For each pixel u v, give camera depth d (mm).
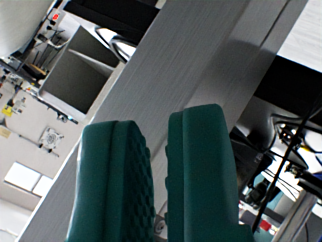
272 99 698
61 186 655
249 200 1133
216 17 636
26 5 279
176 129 127
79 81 3343
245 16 629
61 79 3276
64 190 650
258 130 937
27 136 9769
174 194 116
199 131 125
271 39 679
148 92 643
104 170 124
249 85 683
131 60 673
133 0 878
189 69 628
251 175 1037
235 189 132
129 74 666
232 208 119
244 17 629
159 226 654
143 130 628
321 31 2631
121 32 861
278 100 694
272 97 699
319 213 1682
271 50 687
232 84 659
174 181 118
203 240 106
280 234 1126
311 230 1772
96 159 126
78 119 2888
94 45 3332
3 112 9254
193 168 118
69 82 3309
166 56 650
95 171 124
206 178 116
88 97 3405
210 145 122
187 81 623
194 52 633
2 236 7652
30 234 651
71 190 646
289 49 3142
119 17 879
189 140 123
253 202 1129
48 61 8879
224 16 631
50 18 4341
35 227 651
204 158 120
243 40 642
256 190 1127
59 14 4377
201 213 110
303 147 803
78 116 2900
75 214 118
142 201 131
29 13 320
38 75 8961
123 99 657
